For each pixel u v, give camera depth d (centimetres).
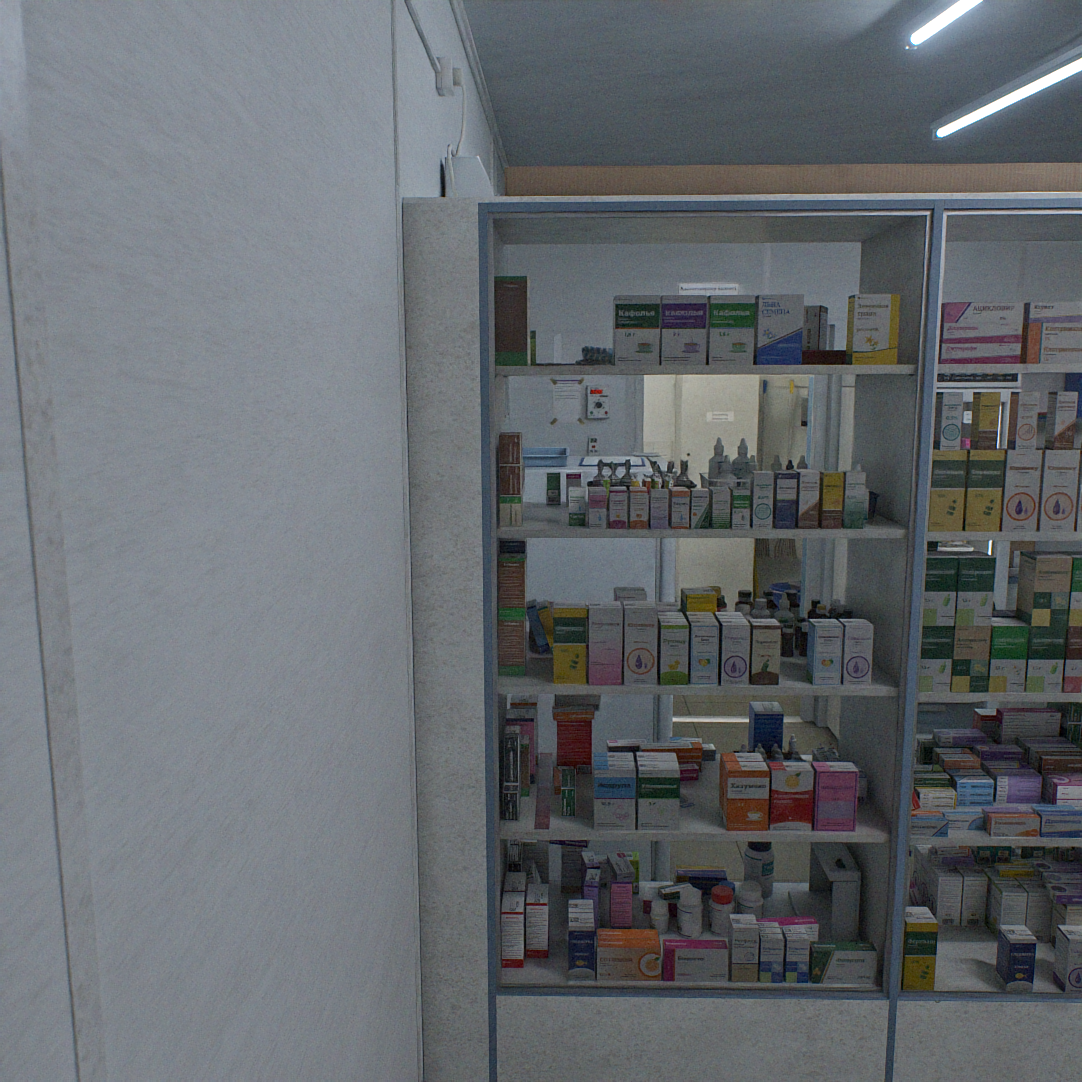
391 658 165.0
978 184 175.7
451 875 194.7
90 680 60.9
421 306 177.5
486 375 179.1
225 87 84.8
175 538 74.1
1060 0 256.2
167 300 72.6
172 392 73.5
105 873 62.9
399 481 172.7
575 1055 200.2
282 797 102.0
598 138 402.6
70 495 58.4
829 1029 197.9
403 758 177.2
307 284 111.6
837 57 301.4
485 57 300.4
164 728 72.1
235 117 87.4
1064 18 269.2
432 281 176.7
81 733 59.8
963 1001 196.2
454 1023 199.8
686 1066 200.0
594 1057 200.2
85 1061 59.9
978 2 241.6
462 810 192.5
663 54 298.1
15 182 52.2
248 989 91.2
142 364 68.3
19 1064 53.1
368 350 145.8
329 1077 122.3
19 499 53.0
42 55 55.3
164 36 72.0
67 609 57.7
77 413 59.3
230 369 86.1
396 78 166.7
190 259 77.0
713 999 197.5
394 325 167.6
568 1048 200.0
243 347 89.6
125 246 65.7
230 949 86.3
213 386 82.0
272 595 98.5
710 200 174.4
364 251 142.8
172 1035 73.6
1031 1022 196.6
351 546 134.4
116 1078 64.5
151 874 69.9
